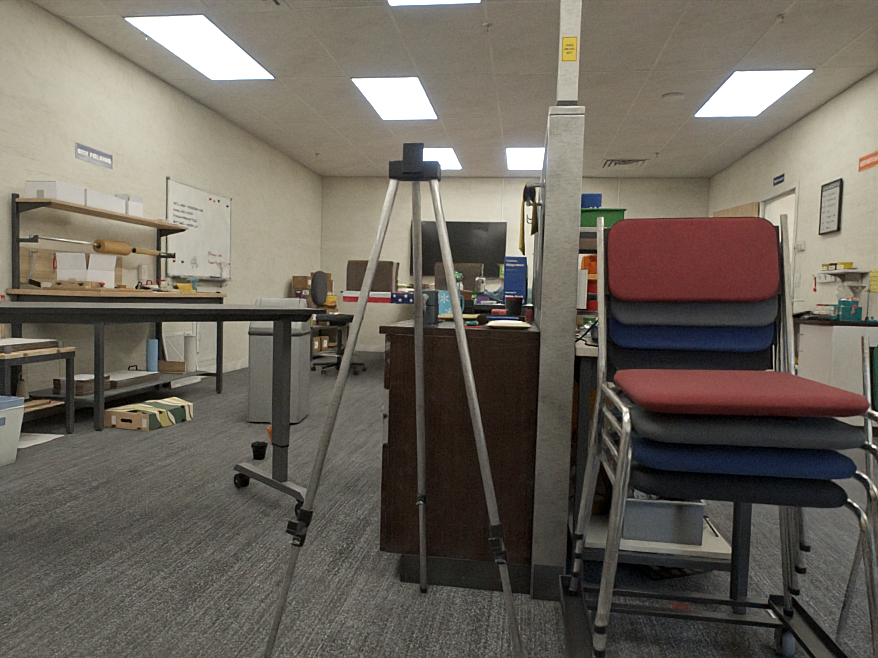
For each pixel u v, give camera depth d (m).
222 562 2.029
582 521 1.575
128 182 4.964
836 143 5.215
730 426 1.143
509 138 6.987
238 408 4.670
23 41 3.892
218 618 1.683
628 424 1.148
